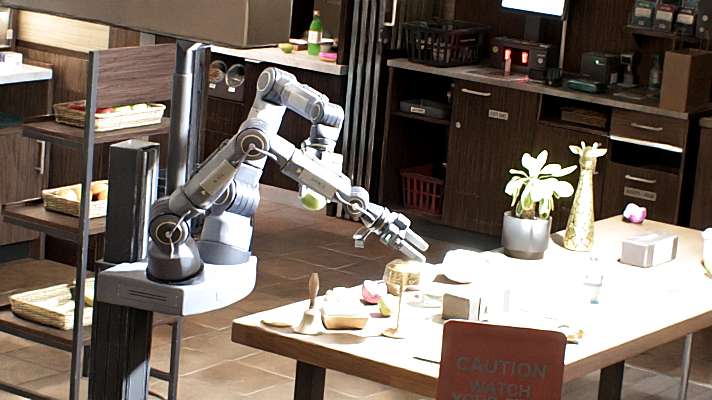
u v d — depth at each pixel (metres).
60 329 7.392
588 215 6.629
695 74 9.841
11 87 9.674
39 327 7.395
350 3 10.914
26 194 9.567
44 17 9.566
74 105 7.304
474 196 10.581
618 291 6.174
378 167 11.335
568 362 5.407
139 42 9.258
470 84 10.509
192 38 2.254
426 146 11.172
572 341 5.596
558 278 6.275
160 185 9.156
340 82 10.980
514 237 6.468
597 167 10.154
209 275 5.709
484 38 10.806
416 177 10.851
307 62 11.062
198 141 9.550
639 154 10.386
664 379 8.635
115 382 5.855
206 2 2.226
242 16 2.200
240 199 5.875
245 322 5.511
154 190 5.849
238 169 5.883
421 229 10.878
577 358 5.446
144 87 7.298
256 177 5.925
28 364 8.104
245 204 5.893
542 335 4.239
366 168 10.968
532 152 10.359
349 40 10.971
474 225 10.604
